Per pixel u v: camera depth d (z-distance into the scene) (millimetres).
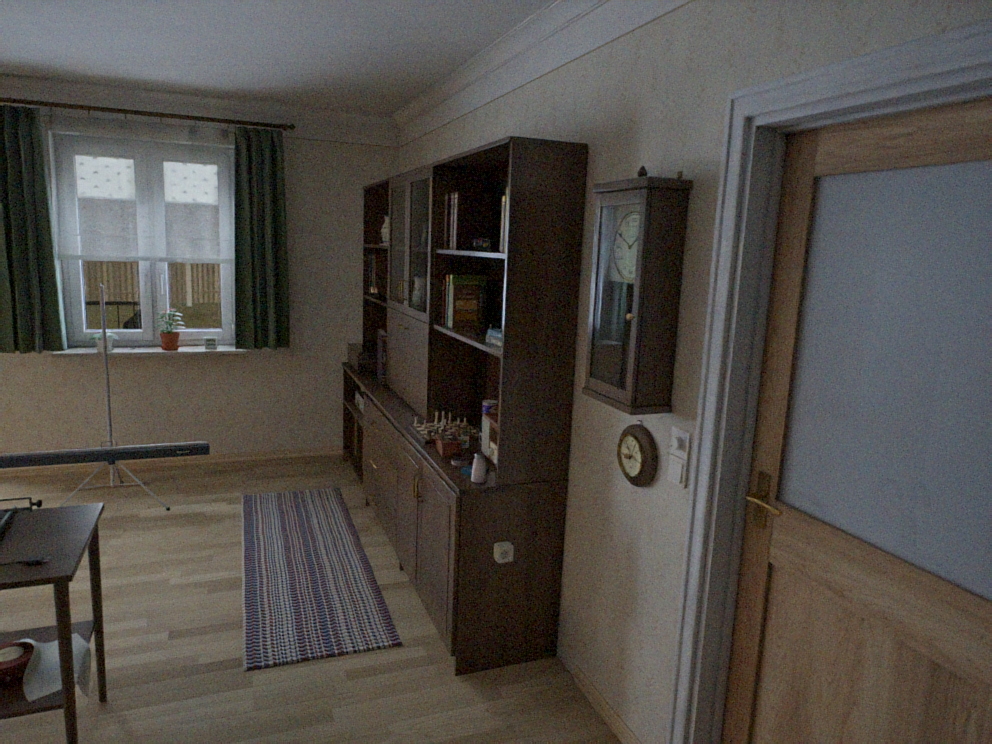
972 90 1255
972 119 1285
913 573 1419
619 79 2246
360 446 4681
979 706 1313
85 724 2293
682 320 1967
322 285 5038
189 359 4799
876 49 1365
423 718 2387
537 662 2736
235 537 3758
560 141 2398
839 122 1537
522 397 2519
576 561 2610
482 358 3410
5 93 4163
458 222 3063
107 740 2225
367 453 4086
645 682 2190
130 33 3157
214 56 3505
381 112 4846
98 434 4674
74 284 4554
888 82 1325
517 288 2436
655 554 2121
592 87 2411
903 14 1309
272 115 4714
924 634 1400
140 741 2226
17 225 4132
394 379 3987
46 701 1936
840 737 1617
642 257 1905
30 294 4286
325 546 3683
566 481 2647
